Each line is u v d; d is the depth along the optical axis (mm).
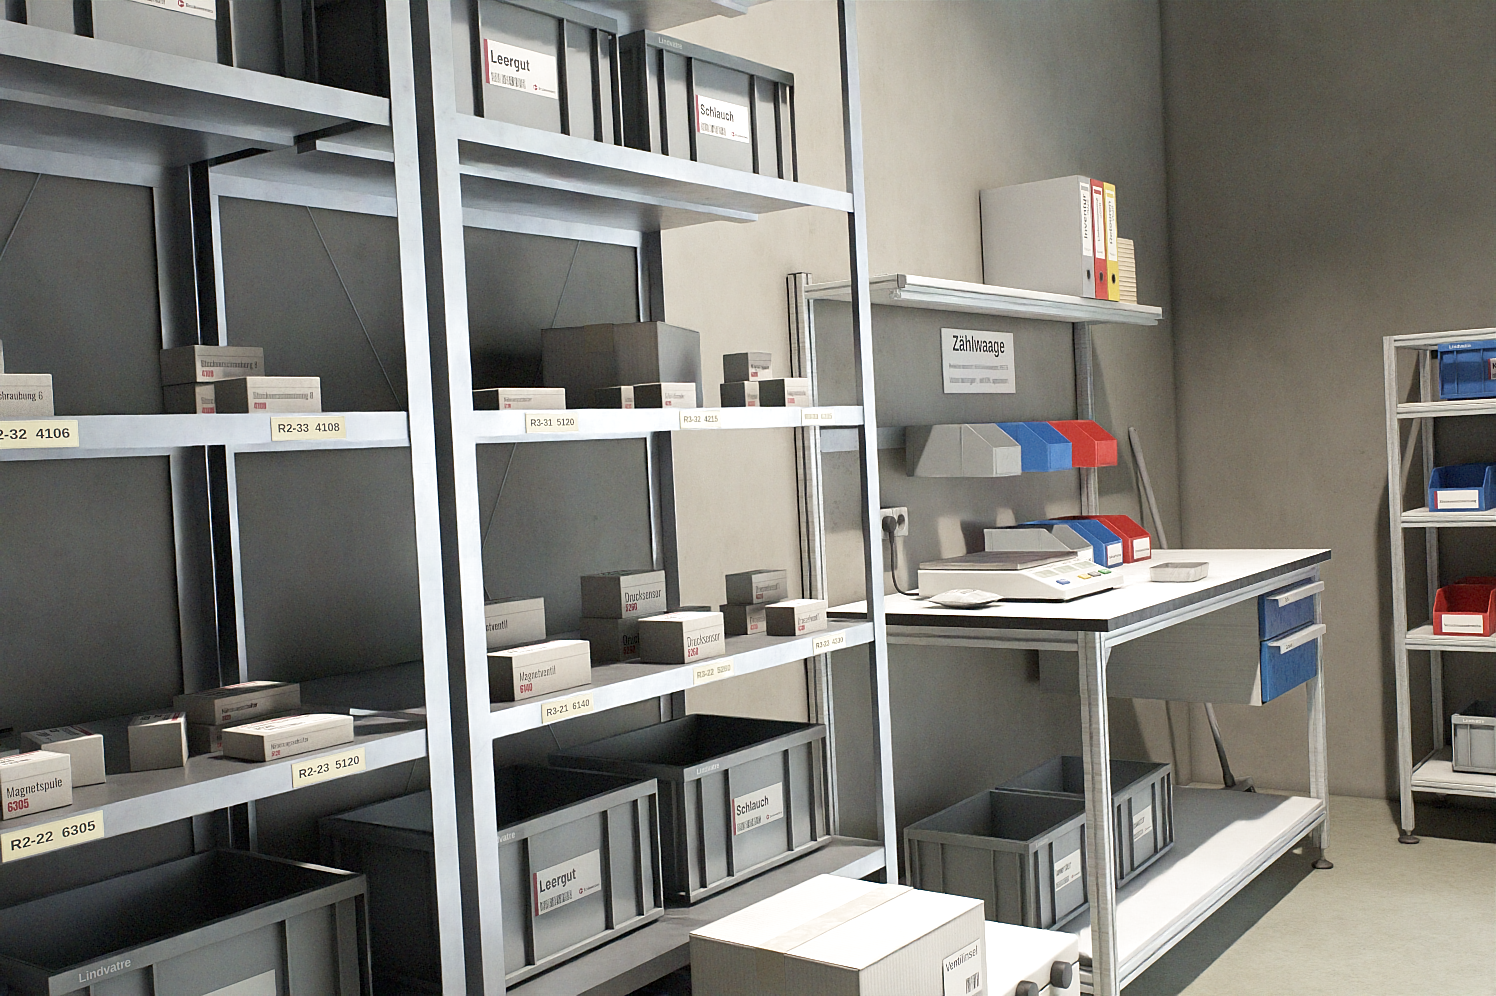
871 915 2133
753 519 3182
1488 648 4246
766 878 2471
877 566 2622
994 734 4065
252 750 1636
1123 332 4876
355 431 1705
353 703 2000
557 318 2706
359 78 2000
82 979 1522
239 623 2146
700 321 3049
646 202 2490
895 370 3680
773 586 2578
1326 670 5002
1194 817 4051
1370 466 4884
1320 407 4967
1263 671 3815
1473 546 4714
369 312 2358
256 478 2181
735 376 2548
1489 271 4645
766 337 3237
